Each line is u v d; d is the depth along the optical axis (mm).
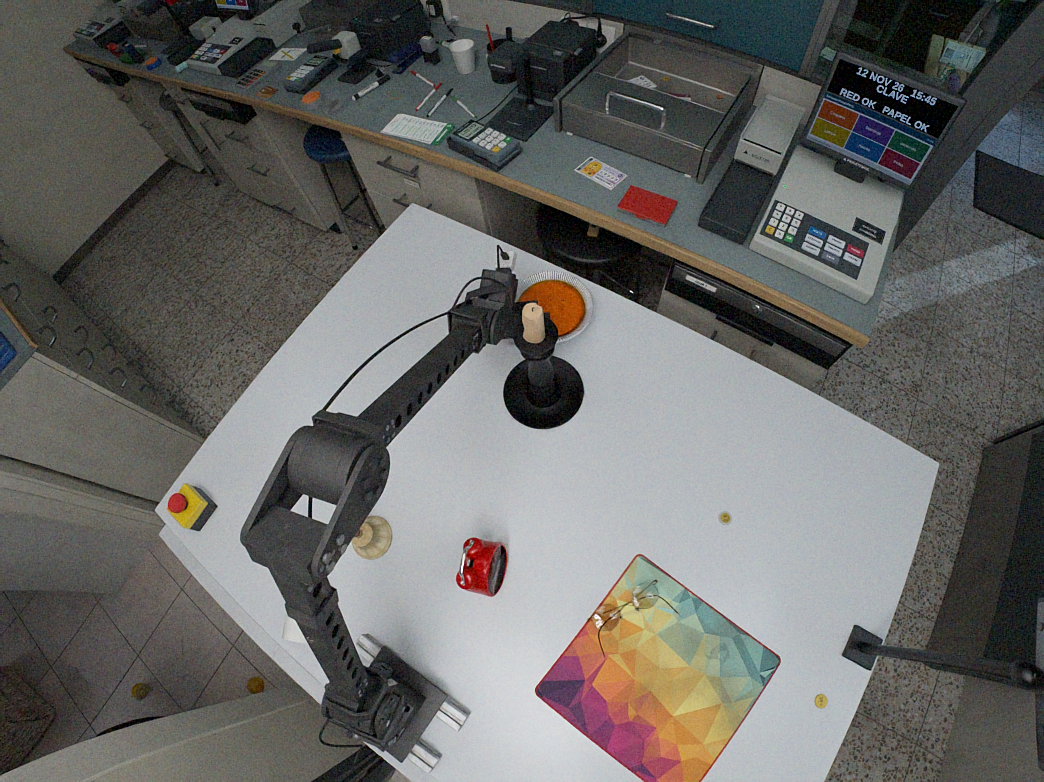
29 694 1427
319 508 893
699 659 732
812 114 832
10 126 1866
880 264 838
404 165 1322
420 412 960
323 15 1418
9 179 1948
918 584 1397
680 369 952
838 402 1697
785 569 778
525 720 717
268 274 2196
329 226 2170
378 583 827
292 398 999
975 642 1121
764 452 867
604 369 966
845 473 835
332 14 1395
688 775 657
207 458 957
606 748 687
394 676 721
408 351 1022
